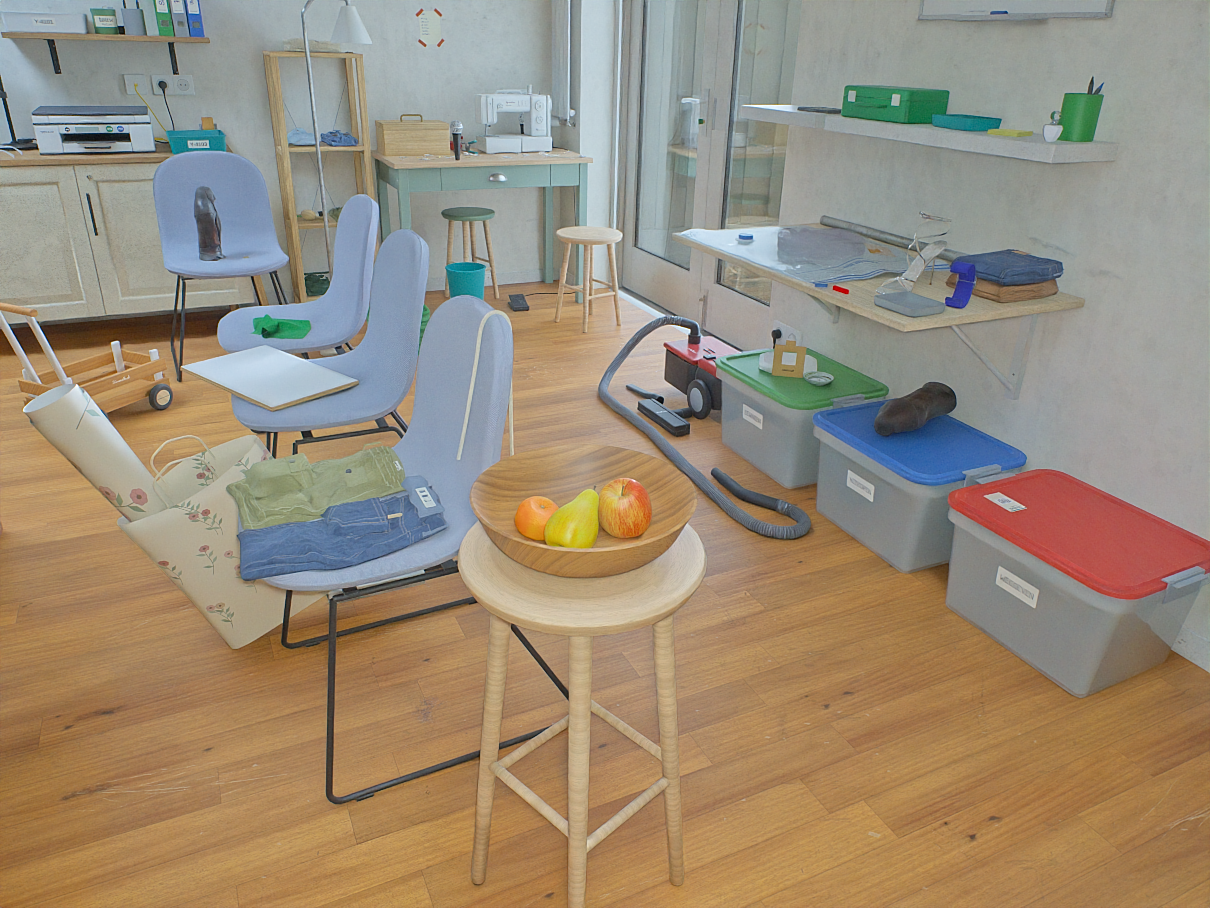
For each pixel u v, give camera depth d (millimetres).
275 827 1547
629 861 1503
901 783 1681
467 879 1462
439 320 1750
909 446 2372
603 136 4668
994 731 1817
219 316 4310
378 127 4273
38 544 2370
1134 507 2069
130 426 3089
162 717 1787
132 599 2153
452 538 1547
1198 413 1949
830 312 2970
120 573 2255
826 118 2571
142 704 1820
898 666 2000
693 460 2964
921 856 1529
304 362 2346
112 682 1878
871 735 1796
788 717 1838
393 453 1823
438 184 4138
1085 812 1629
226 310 4406
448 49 4416
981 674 1983
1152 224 1974
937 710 1870
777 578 2319
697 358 3318
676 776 1358
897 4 2537
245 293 3974
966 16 2272
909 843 1554
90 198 3573
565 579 1122
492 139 4399
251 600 1948
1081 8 2033
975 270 2012
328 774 1569
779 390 2710
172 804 1587
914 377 2713
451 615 2130
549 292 4895
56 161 3471
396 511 1588
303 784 1638
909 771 1709
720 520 2594
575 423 3224
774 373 2853
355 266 2723
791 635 2095
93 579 2227
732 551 2436
